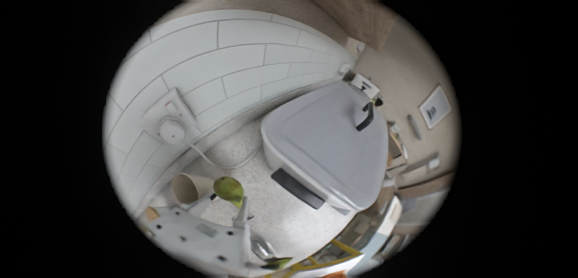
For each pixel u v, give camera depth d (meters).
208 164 0.230
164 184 0.119
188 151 0.183
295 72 0.285
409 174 0.591
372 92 0.620
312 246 0.106
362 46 0.388
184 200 0.089
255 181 0.235
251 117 0.315
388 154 1.011
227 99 0.196
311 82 0.433
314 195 0.127
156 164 0.092
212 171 0.222
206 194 0.121
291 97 0.404
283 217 0.184
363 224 0.477
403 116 0.631
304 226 0.168
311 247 0.103
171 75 0.054
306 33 0.136
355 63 0.743
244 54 0.126
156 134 0.065
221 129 0.244
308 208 0.207
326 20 0.090
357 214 0.734
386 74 0.540
